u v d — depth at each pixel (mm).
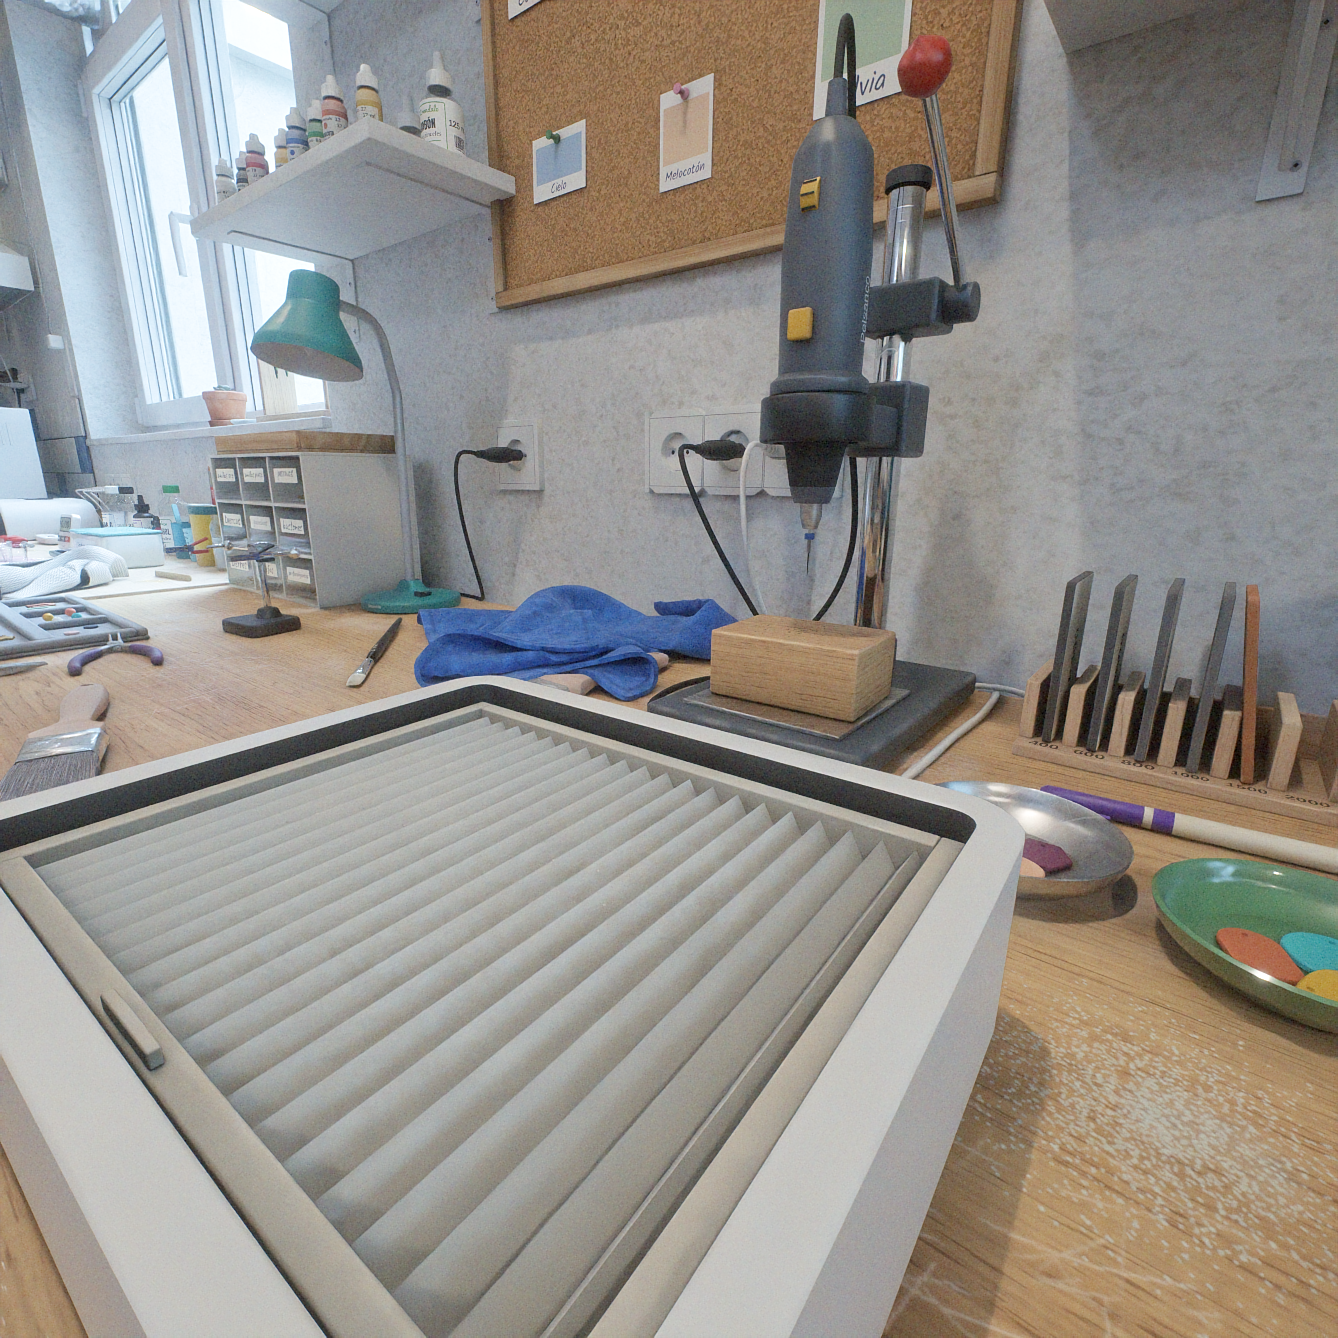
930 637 606
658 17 635
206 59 1485
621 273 712
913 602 610
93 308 1960
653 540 778
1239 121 425
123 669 610
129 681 575
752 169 609
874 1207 104
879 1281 117
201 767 231
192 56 1479
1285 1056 208
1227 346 449
